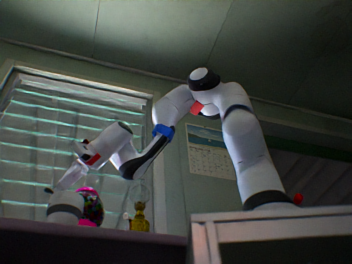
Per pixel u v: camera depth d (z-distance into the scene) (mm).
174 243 766
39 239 696
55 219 767
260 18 1895
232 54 2048
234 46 2010
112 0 1754
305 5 1862
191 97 1160
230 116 848
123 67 2024
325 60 2137
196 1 1795
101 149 1023
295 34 1986
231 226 507
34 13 1769
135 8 1794
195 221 511
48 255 749
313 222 516
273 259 631
